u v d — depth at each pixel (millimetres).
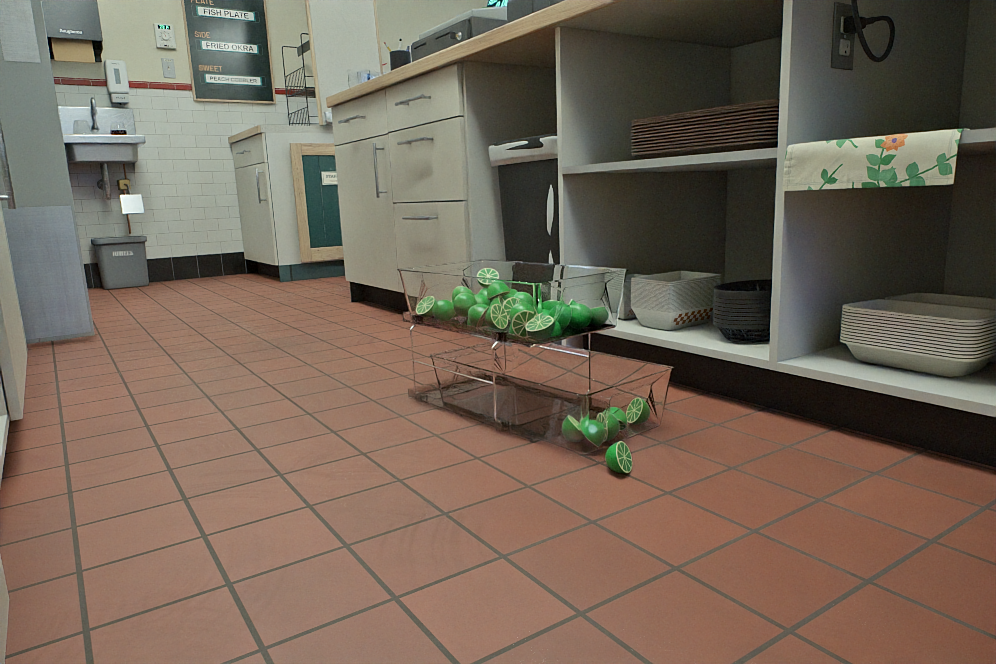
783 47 1208
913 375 1184
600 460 1170
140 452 1300
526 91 2206
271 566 871
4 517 1044
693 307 1642
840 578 793
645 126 1597
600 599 772
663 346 1551
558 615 746
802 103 1239
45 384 1849
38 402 1675
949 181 1010
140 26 4101
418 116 2311
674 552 865
